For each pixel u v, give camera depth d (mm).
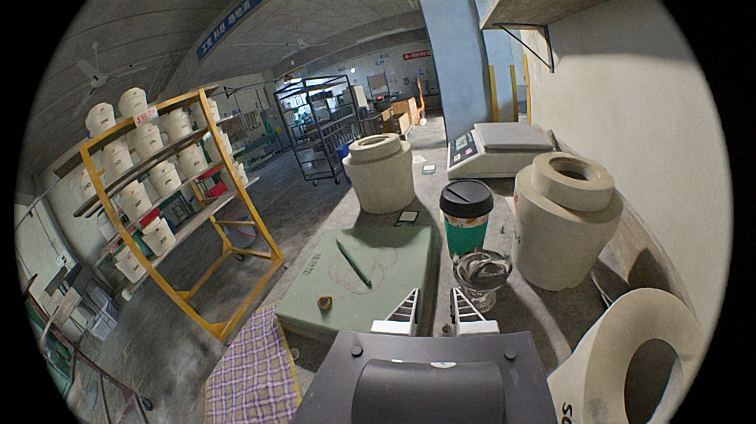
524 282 284
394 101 4974
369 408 56
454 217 302
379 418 53
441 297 315
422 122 5100
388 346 97
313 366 260
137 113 523
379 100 5621
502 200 478
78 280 817
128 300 1733
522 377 60
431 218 493
